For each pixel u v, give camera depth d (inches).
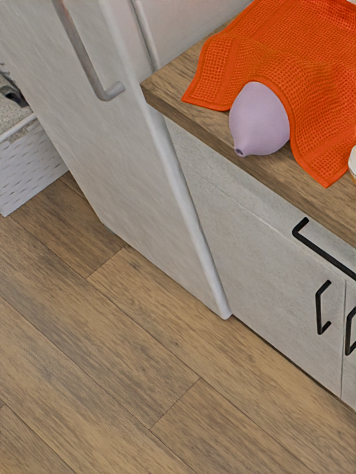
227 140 32.09
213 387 62.67
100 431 60.03
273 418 61.39
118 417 60.77
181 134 36.98
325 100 31.90
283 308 49.21
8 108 72.83
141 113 36.97
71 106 45.13
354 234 29.84
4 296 66.57
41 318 65.52
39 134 68.34
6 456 58.51
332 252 34.95
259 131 29.06
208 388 62.59
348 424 61.42
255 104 28.80
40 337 64.47
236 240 44.62
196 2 34.73
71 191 73.61
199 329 65.69
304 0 37.33
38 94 48.54
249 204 37.94
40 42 39.58
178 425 60.64
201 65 34.11
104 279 68.09
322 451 60.02
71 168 59.57
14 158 67.50
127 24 31.77
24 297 66.62
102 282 67.90
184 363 63.77
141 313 66.30
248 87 29.44
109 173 51.70
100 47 33.84
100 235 70.82
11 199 70.60
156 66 35.49
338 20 36.58
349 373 50.24
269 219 37.57
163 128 38.71
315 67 31.44
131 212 56.52
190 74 34.28
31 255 69.16
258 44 33.07
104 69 35.76
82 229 71.11
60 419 60.43
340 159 31.66
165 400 61.80
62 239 70.34
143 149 41.50
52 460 58.52
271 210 36.35
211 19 36.49
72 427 60.10
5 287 67.10
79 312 66.04
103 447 59.30
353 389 52.96
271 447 60.00
